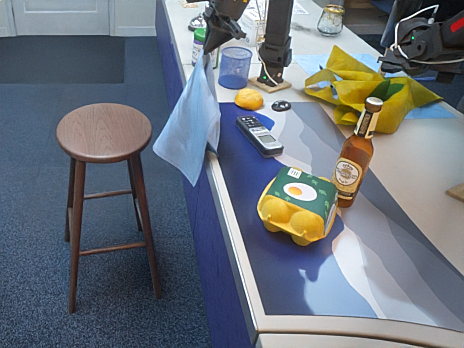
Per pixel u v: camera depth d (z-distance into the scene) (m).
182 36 1.510
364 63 1.294
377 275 0.640
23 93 3.042
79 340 1.475
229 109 1.065
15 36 4.026
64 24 3.969
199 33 1.240
